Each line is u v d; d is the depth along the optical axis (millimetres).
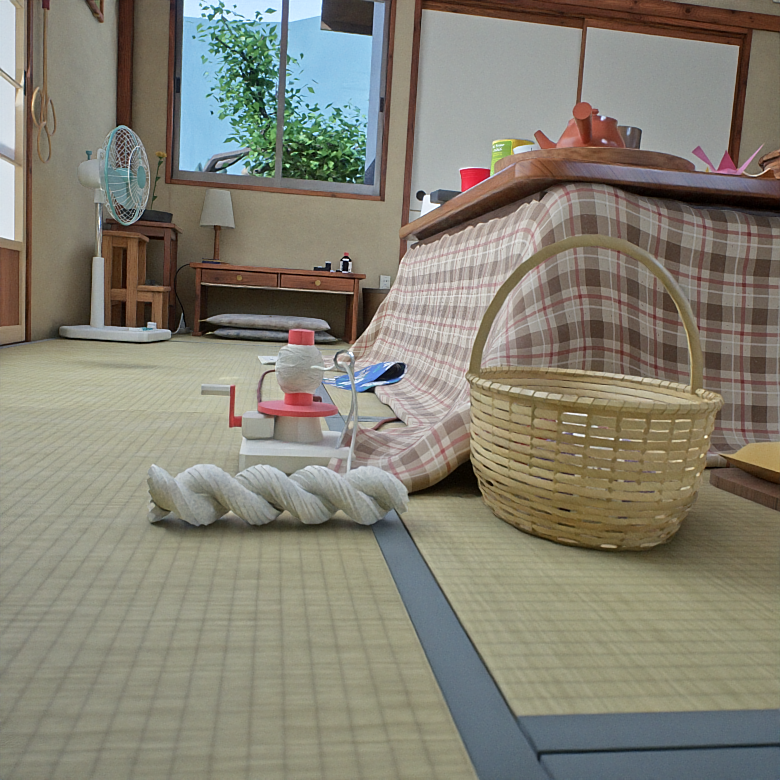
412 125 3796
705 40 4002
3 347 2125
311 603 449
